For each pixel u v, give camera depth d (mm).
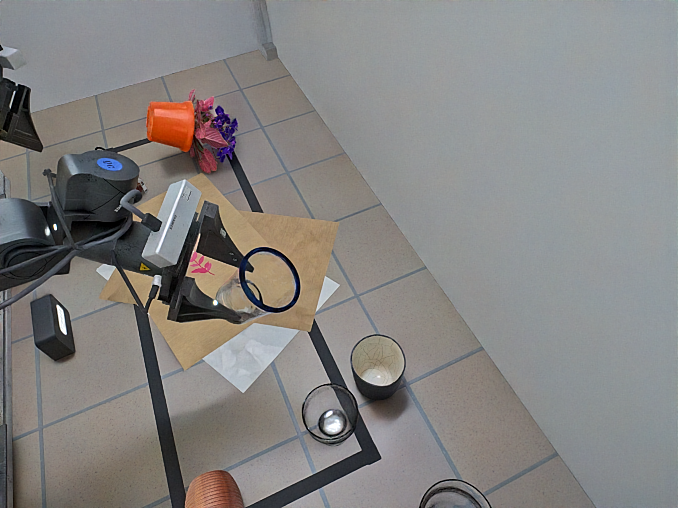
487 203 639
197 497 632
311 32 1063
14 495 717
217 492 635
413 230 927
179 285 530
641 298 448
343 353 831
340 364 819
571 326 566
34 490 719
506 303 691
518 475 697
